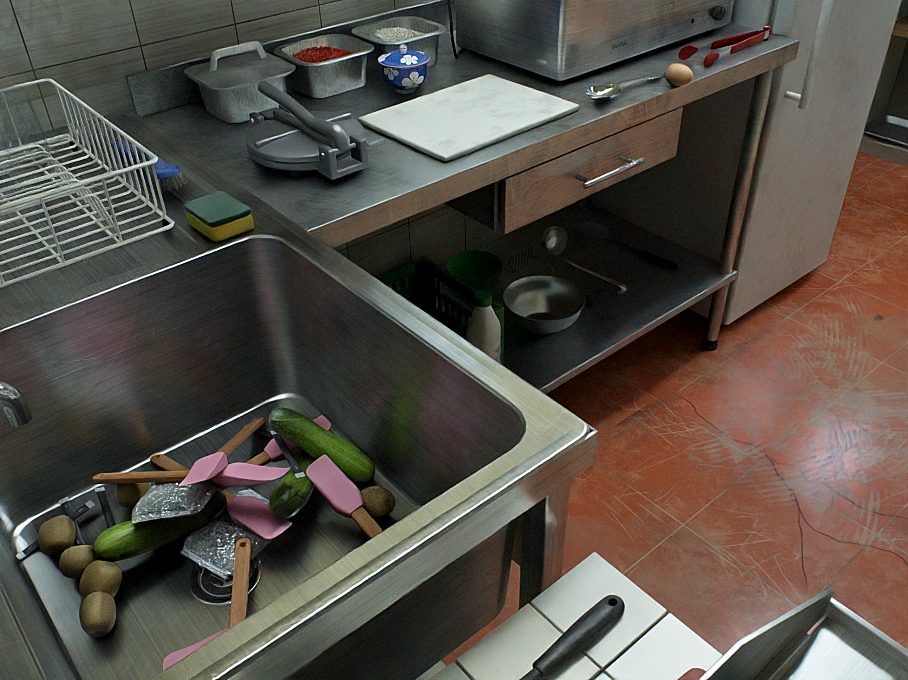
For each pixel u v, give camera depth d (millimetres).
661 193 2394
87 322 1065
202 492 1033
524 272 2268
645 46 1773
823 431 2106
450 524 733
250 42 1558
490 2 1713
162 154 1407
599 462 2038
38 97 1489
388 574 699
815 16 1943
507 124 1486
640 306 2121
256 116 1448
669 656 800
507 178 1451
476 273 2230
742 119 2091
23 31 1426
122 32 1531
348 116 1439
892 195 3127
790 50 1862
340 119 1431
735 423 2139
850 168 2467
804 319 2499
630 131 1619
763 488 1956
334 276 1076
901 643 1621
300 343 1244
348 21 1799
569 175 1558
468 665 798
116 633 977
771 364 2330
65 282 1086
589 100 1603
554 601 854
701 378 2288
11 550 1077
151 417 1188
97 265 1121
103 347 1094
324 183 1339
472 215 1549
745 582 1745
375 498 1076
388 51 1707
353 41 1704
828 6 1849
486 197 1493
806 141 2203
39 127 1513
